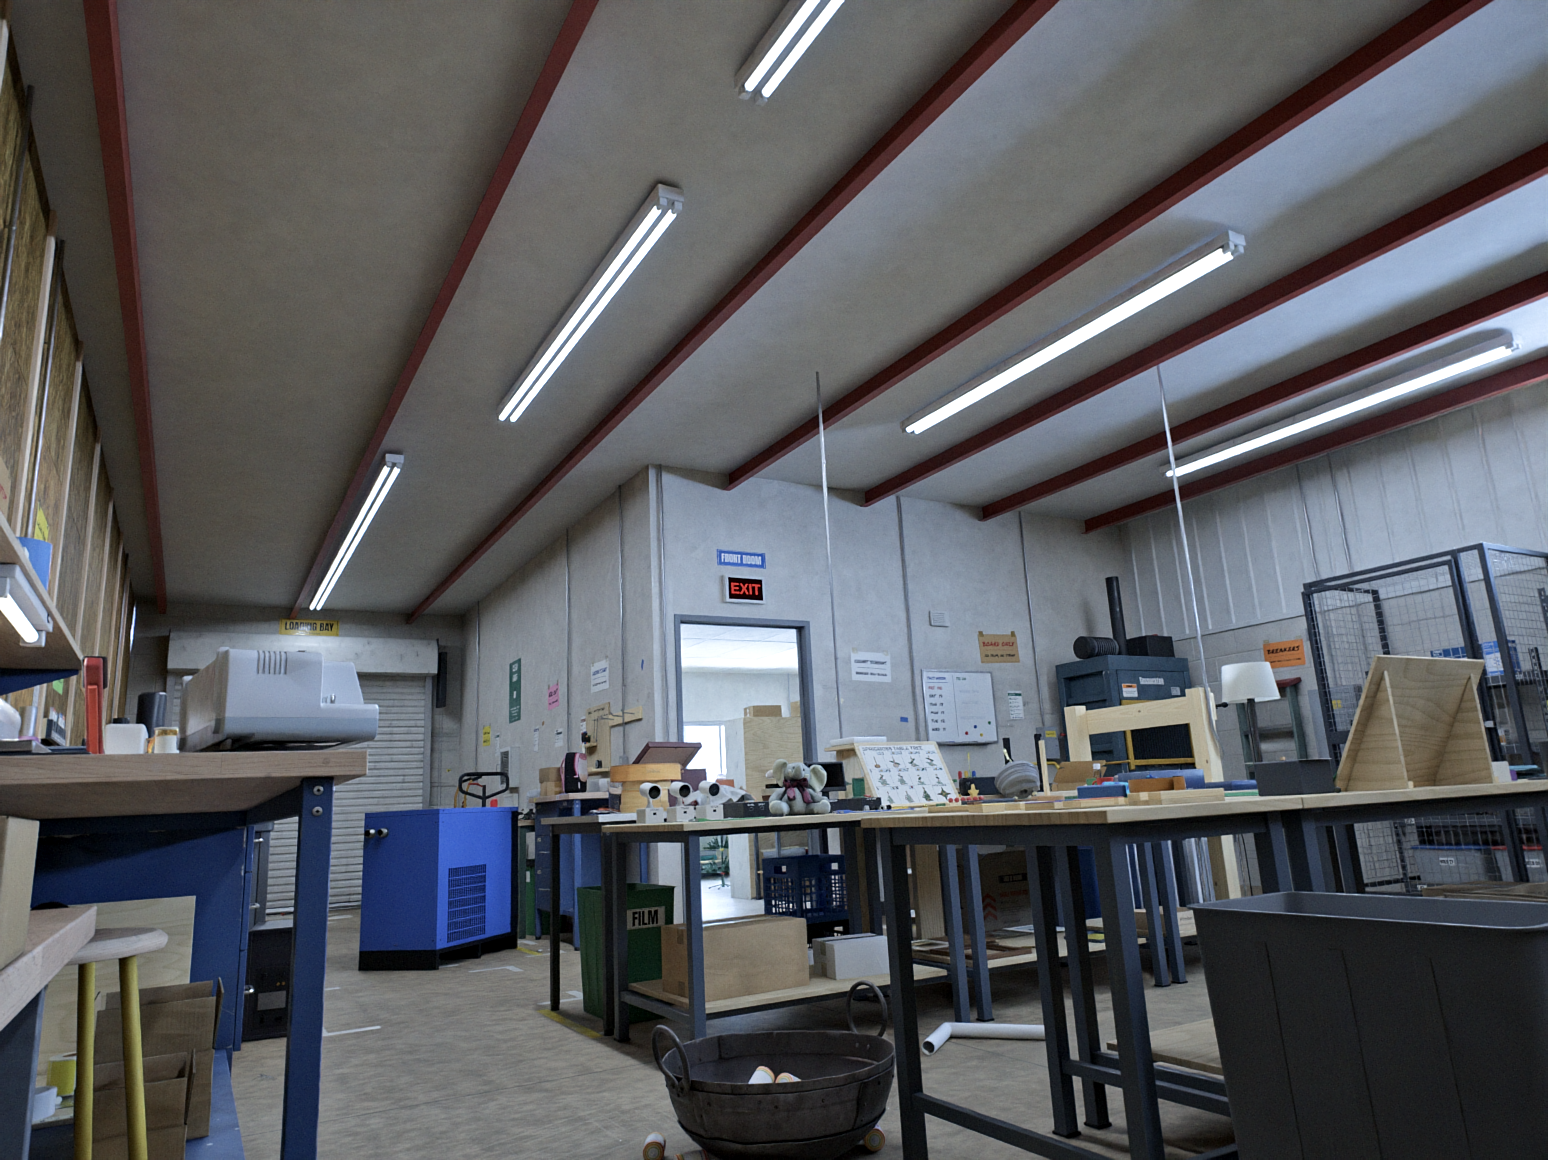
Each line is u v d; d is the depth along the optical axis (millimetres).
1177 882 5246
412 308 4808
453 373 5523
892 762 4496
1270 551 8057
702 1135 2224
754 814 3819
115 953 1404
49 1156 1910
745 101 3523
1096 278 4867
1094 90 3561
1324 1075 1443
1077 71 3463
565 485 7473
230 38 3125
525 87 3400
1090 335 5227
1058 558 8916
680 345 5277
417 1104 2957
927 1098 2157
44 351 4026
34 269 3691
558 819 4297
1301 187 4209
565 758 6885
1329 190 4241
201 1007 2020
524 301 4798
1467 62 3520
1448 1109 1298
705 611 7065
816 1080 2161
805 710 7350
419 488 7368
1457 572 6037
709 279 4688
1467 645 5930
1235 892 5140
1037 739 7469
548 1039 3740
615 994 3692
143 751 2708
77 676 5948
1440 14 3199
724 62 3334
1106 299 5080
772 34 3141
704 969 3301
